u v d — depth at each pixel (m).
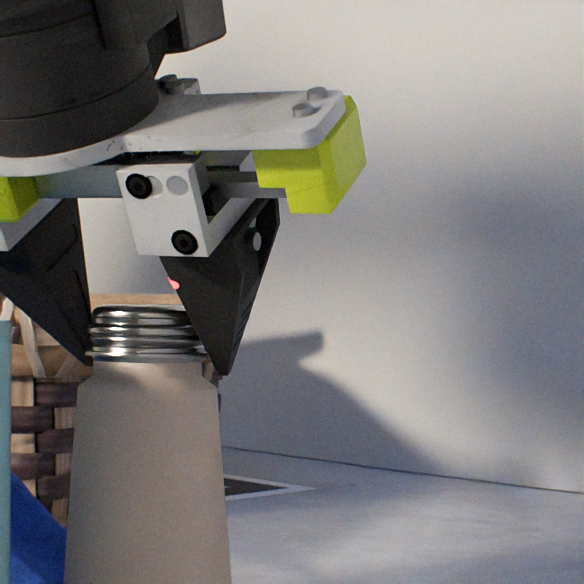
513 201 0.773
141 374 0.396
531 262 0.763
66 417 0.592
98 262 1.093
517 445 0.768
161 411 0.392
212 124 0.344
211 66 0.986
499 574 0.510
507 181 0.777
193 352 0.405
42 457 0.579
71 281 0.417
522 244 0.768
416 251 0.830
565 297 0.745
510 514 0.661
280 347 0.923
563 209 0.746
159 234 0.357
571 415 0.740
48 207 0.402
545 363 0.754
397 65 0.844
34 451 0.580
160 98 0.369
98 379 0.402
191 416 0.397
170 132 0.344
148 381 0.396
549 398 0.752
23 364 0.574
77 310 0.421
